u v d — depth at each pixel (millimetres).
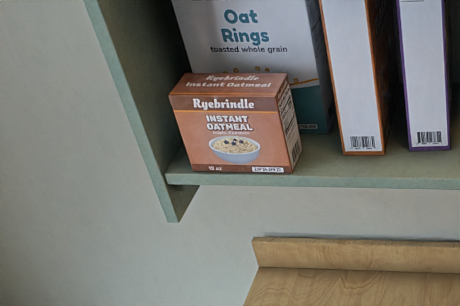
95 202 1474
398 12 901
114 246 1553
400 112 1121
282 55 1007
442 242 1406
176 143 1077
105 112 1321
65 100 1314
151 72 997
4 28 1230
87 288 1656
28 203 1499
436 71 951
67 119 1342
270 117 956
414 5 893
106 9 884
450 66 1121
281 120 961
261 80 968
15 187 1473
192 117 973
